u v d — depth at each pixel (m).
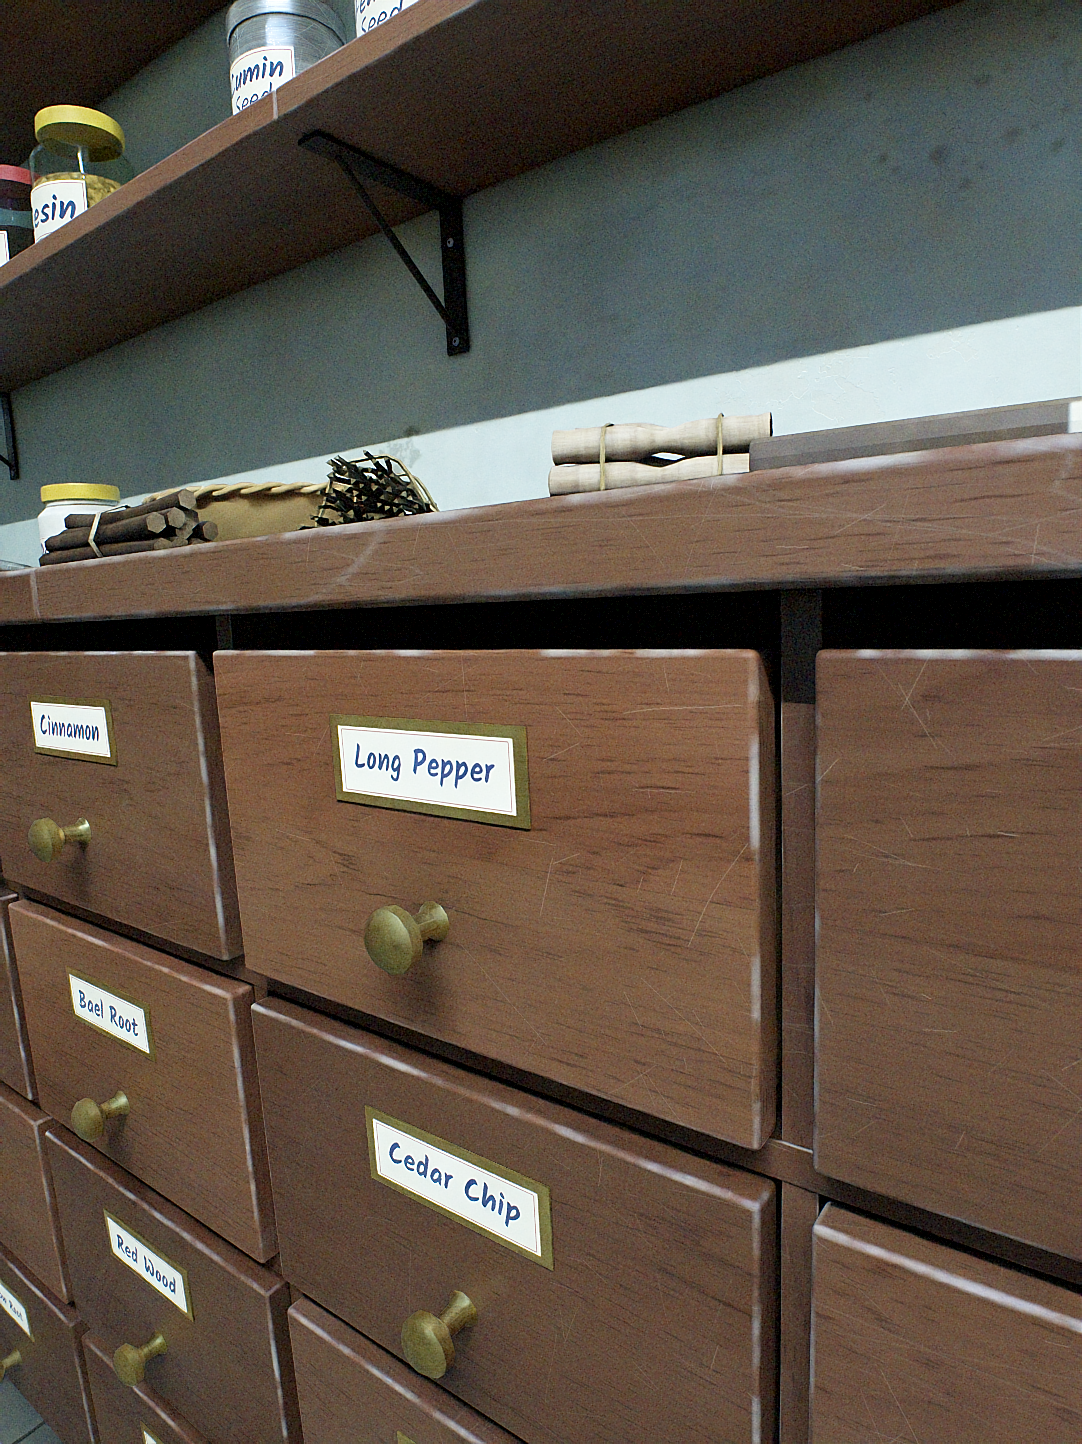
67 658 0.533
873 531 0.230
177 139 1.026
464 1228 0.390
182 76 1.004
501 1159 0.369
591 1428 0.361
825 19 0.550
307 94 0.617
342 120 0.646
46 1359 0.773
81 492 0.929
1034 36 0.518
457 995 0.369
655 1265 0.327
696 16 0.544
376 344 0.882
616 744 0.302
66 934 0.595
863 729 0.251
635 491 0.271
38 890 0.613
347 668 0.380
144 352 1.129
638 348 0.711
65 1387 0.755
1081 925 0.224
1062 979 0.229
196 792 0.467
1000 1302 0.251
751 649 0.271
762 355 0.651
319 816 0.407
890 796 0.249
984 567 0.216
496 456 0.813
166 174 0.728
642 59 0.588
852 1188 0.289
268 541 0.381
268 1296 0.510
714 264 0.662
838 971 0.266
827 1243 0.282
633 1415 0.346
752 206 0.638
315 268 0.918
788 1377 0.316
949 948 0.246
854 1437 0.287
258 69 0.716
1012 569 0.212
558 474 0.533
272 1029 0.458
